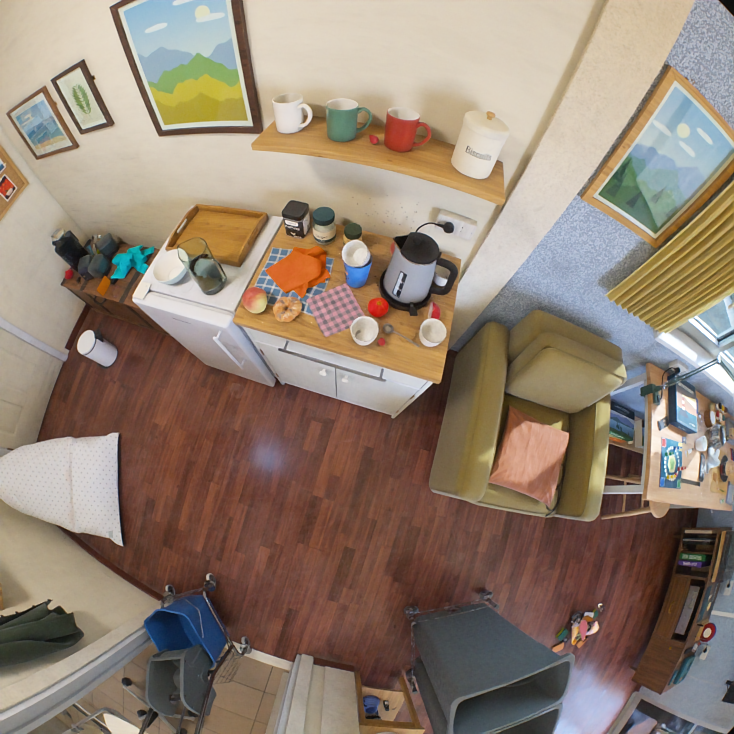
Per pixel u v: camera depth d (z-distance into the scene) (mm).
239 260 1006
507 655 748
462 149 558
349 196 956
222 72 545
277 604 1374
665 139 322
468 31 349
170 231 1400
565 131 469
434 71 475
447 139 649
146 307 1012
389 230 1062
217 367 1692
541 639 1281
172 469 1577
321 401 1744
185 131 752
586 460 1131
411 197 886
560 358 996
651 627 1171
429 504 1586
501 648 808
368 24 392
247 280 1012
